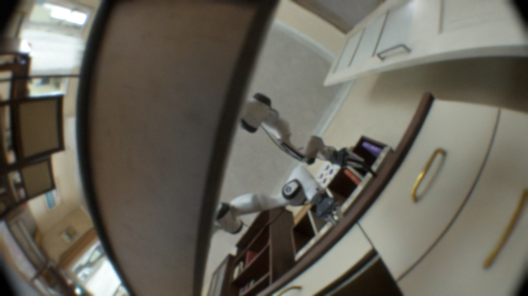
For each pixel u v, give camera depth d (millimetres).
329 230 896
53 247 1420
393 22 596
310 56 2072
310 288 385
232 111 198
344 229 409
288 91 2226
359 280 324
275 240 1279
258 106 773
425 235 197
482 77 319
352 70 973
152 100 215
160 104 217
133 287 422
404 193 298
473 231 105
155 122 225
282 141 898
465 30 158
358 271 323
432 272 140
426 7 314
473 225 110
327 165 1725
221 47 195
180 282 353
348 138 1599
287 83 2194
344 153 840
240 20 183
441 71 656
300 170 785
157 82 208
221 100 216
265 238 1605
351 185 1121
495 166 97
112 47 184
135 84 207
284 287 486
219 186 231
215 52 197
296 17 1599
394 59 539
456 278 90
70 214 2573
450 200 178
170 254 313
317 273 405
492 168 103
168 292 388
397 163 351
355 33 1143
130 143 236
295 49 2049
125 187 263
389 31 630
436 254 154
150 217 281
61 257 1459
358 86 1897
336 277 337
